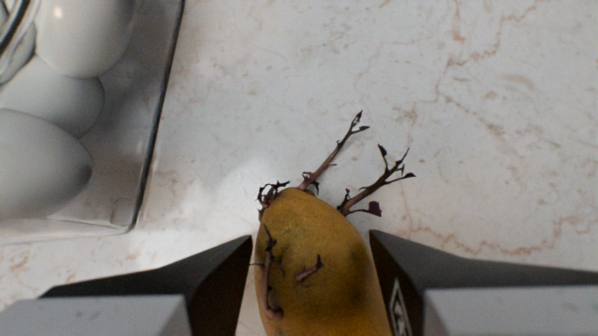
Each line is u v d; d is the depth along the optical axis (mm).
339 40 166
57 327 55
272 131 160
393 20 167
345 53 165
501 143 156
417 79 162
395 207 153
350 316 98
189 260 89
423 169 155
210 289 76
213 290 78
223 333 83
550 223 150
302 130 160
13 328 56
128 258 153
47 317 58
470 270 66
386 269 90
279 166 157
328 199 154
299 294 100
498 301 52
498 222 150
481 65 162
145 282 72
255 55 166
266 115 161
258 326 147
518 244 149
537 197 152
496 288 59
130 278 75
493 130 157
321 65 164
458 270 67
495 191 153
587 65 160
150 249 153
